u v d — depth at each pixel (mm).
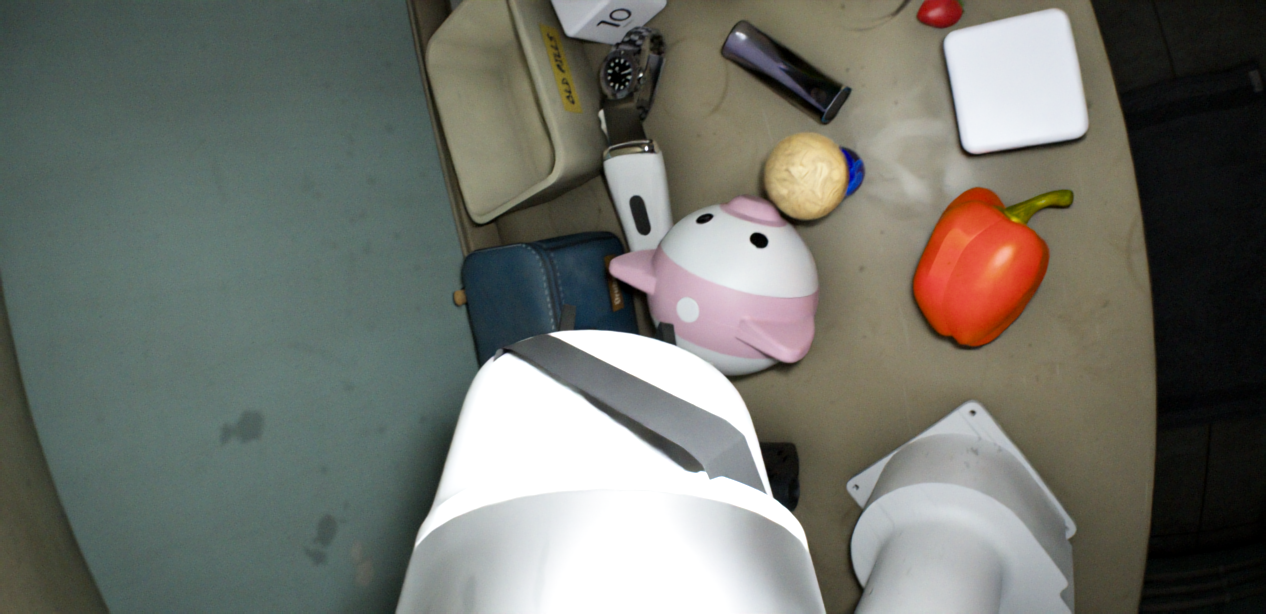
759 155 392
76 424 290
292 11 463
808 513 426
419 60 569
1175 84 682
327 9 493
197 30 390
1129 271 247
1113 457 265
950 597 218
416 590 69
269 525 388
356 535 444
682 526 67
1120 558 264
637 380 98
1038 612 246
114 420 313
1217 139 647
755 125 389
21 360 265
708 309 310
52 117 294
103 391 310
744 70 384
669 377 112
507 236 604
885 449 372
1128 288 249
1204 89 645
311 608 397
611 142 410
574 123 428
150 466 327
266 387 410
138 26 349
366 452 468
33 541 179
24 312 271
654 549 63
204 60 395
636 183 408
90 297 312
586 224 521
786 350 285
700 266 313
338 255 478
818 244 377
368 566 446
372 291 500
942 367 335
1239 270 655
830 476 406
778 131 378
